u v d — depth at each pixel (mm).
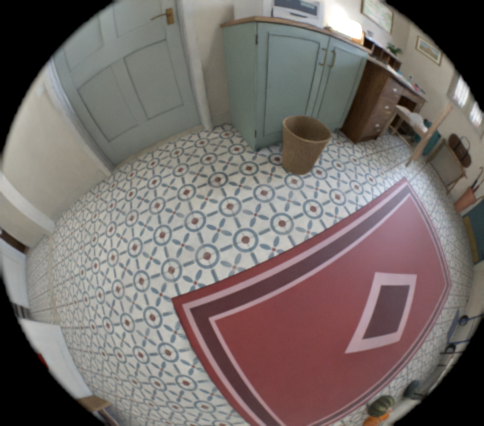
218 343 543
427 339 331
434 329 345
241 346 538
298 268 689
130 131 885
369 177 932
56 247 693
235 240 758
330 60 488
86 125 584
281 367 481
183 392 391
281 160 976
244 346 538
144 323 563
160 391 367
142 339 519
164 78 693
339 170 948
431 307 455
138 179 946
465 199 569
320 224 786
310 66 522
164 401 327
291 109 767
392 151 1105
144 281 661
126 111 741
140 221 806
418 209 809
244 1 218
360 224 773
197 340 545
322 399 345
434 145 913
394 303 553
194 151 1032
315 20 273
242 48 464
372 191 879
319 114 865
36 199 475
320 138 793
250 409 350
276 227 784
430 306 462
